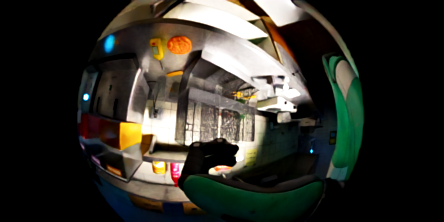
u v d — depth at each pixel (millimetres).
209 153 139
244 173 956
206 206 53
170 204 576
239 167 951
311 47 715
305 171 1243
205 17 421
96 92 177
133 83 330
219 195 55
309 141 1451
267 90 631
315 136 1950
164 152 597
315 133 1969
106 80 227
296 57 739
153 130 652
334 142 1205
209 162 143
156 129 665
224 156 148
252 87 599
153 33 186
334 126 1311
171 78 530
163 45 260
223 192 57
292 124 1587
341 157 73
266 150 1159
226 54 337
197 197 59
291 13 271
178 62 383
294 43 833
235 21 451
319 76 1267
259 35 547
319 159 1591
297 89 525
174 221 510
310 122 1190
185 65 411
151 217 387
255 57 333
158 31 185
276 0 205
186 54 334
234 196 53
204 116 526
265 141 1162
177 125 380
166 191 521
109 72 234
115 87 272
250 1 419
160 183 598
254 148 1066
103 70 185
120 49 172
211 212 50
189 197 65
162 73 463
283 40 648
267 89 615
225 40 264
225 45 288
